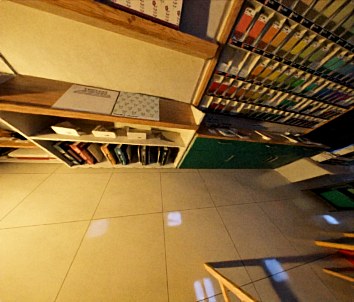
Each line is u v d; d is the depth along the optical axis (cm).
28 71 60.1
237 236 84.5
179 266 64.6
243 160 128.1
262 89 83.2
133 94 70.4
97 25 46.7
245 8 48.7
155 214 87.2
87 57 57.6
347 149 127.1
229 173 151.6
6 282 50.0
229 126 100.8
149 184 111.0
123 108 60.2
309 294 64.6
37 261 56.7
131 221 80.0
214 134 82.5
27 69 59.3
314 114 110.4
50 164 109.7
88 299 50.1
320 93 88.1
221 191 120.7
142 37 49.5
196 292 57.5
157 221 83.2
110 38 52.5
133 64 62.1
